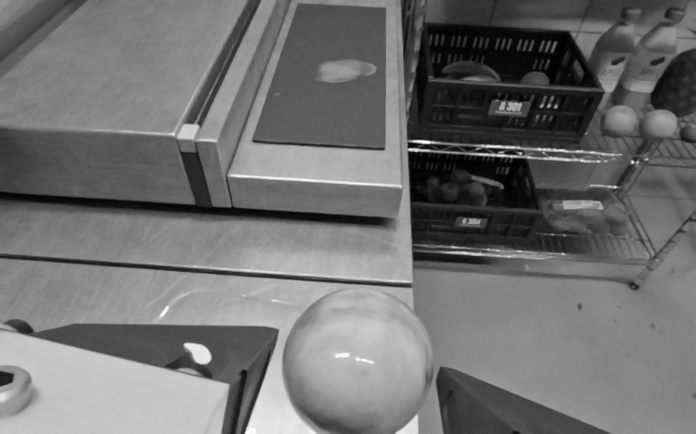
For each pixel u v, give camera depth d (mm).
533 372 1310
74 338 68
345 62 593
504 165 1558
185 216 485
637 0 1190
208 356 80
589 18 1232
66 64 493
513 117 1090
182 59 505
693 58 1120
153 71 486
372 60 598
